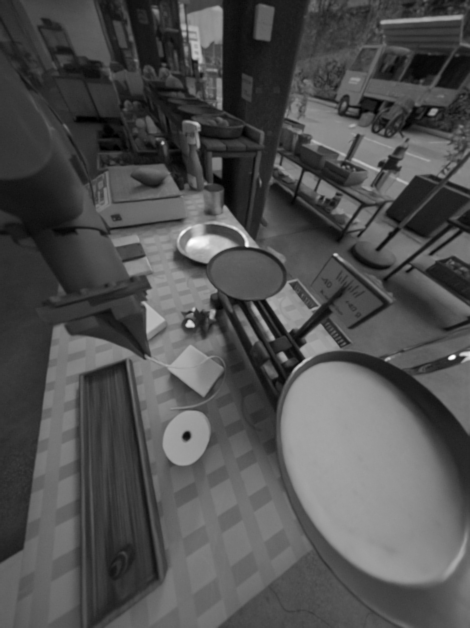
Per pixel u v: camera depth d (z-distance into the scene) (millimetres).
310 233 2103
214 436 289
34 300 1288
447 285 1378
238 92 1001
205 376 316
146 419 295
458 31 4703
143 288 153
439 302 1599
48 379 318
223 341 387
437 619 116
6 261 1483
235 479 261
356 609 646
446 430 188
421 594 127
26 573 202
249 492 254
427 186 2067
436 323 1454
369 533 150
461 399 1113
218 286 297
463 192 2019
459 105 6626
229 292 291
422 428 197
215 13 7418
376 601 118
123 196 528
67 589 199
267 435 295
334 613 638
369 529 151
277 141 1265
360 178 1837
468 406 1092
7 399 931
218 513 240
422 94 5759
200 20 7414
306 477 167
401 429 197
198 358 333
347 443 185
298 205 2507
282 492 257
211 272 315
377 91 6698
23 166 84
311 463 174
